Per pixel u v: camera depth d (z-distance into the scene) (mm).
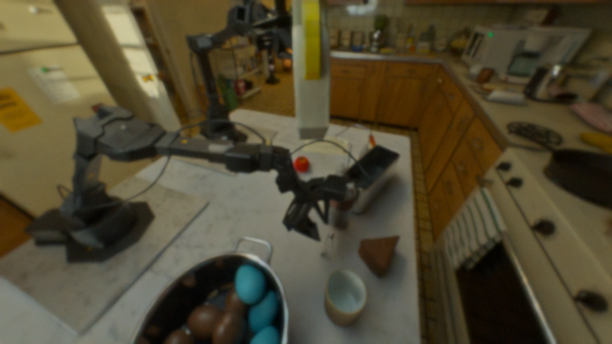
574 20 1392
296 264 528
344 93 2682
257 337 371
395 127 2806
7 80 1062
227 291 475
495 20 2223
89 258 521
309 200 414
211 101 829
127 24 1380
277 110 3318
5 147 1101
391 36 2624
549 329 467
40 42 1136
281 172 383
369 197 622
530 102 1162
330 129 1097
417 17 2429
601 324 425
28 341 410
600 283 441
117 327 427
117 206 563
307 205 406
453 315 925
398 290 478
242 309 411
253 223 628
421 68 2221
